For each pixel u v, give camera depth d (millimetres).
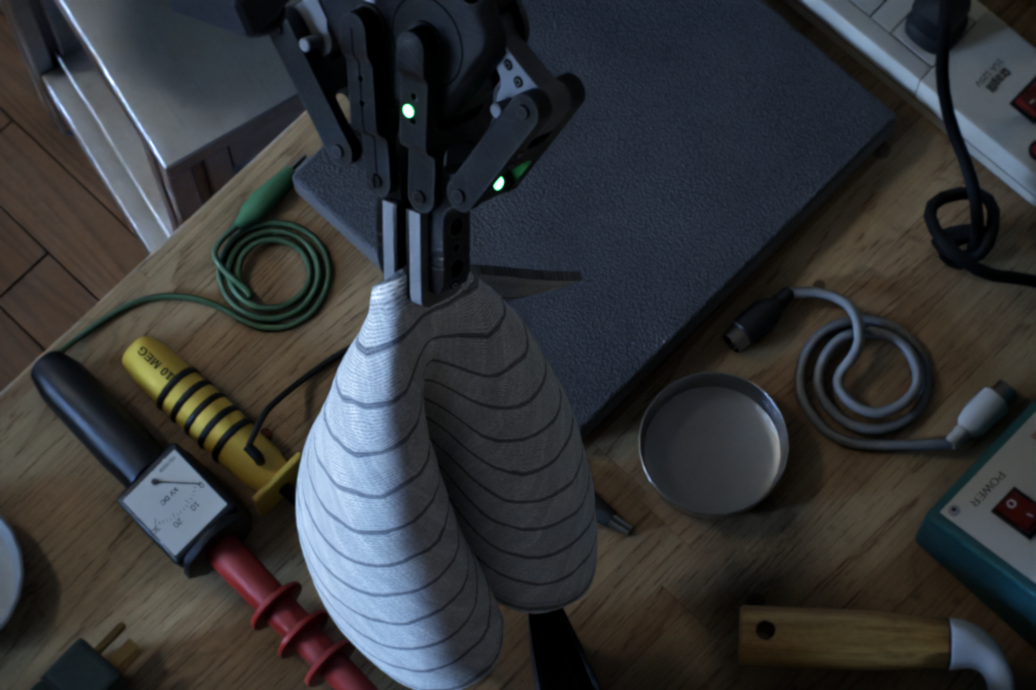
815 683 1371
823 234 1448
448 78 915
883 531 1396
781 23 1463
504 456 1128
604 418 1414
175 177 1628
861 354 1426
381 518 1098
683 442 1410
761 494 1399
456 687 1277
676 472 1405
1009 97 1436
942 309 1434
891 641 1325
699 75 1454
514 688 1372
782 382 1422
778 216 1428
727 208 1430
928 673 1372
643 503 1402
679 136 1443
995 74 1440
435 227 951
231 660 1378
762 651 1327
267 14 845
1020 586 1315
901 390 1420
